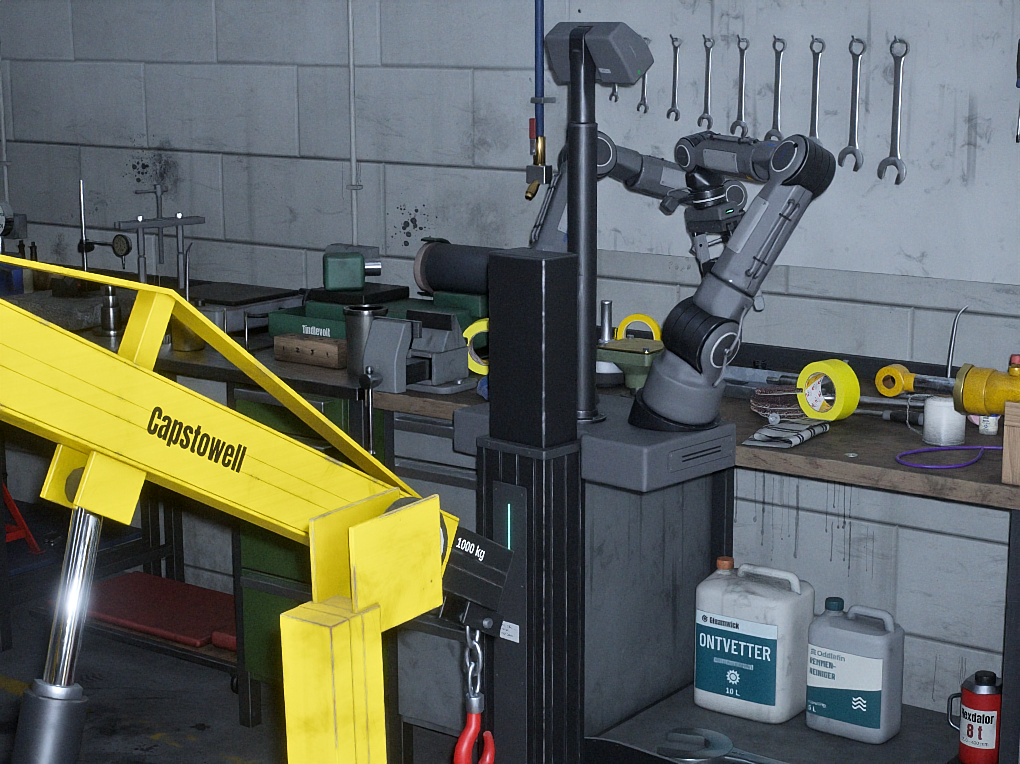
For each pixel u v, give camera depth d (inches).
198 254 211.85
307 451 85.79
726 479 171.99
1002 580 159.94
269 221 204.43
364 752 66.79
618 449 125.62
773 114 163.44
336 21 194.07
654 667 168.55
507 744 132.13
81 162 221.08
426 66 188.15
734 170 131.66
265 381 85.00
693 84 169.10
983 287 156.64
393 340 153.68
